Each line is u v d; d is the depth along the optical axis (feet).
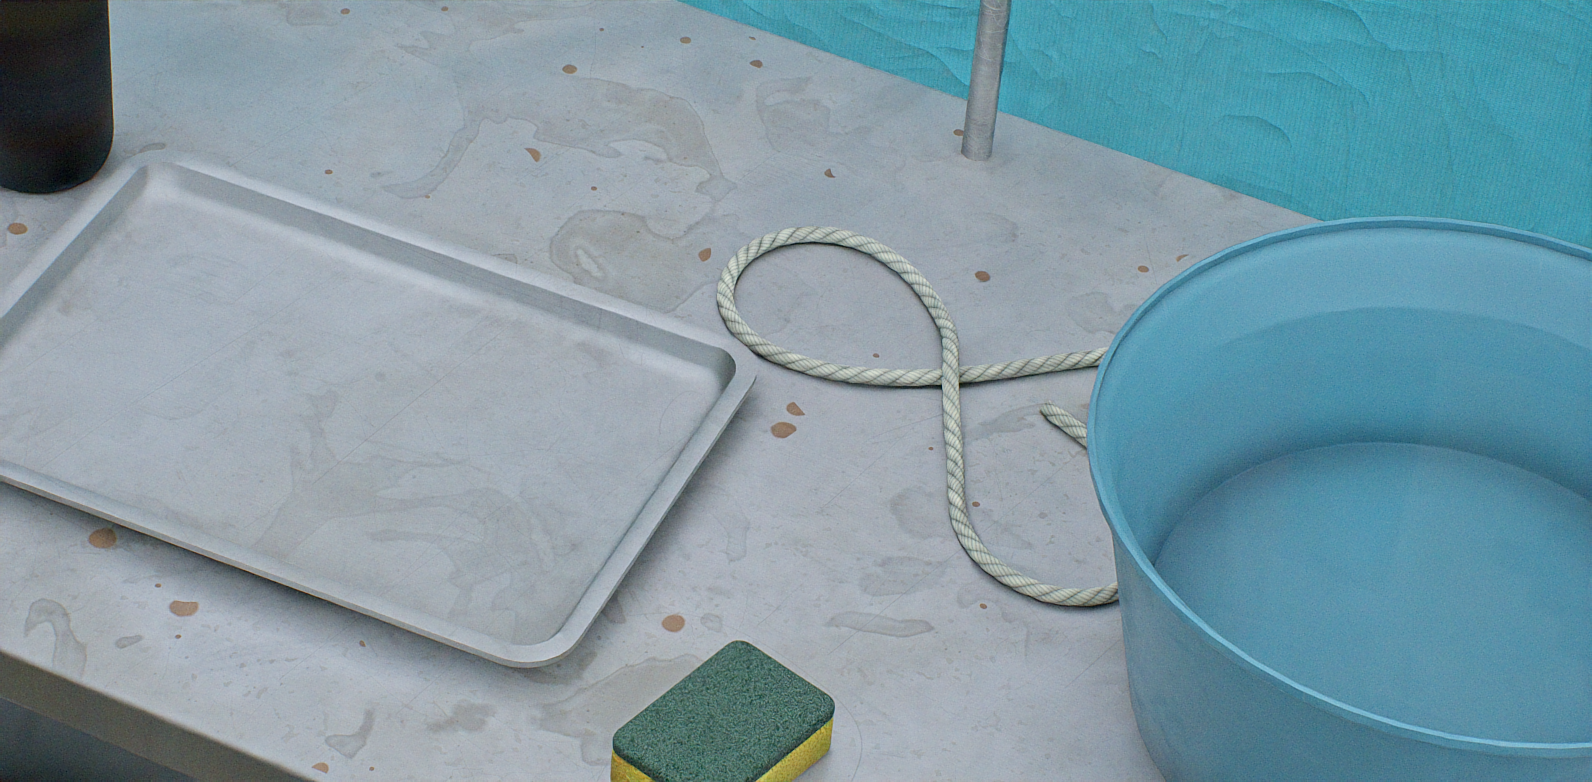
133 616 6.465
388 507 6.679
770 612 6.570
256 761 6.276
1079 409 6.993
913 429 6.925
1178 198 7.449
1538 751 5.714
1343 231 6.575
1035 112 8.866
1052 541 6.740
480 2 7.754
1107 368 6.281
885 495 6.797
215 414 6.820
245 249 7.146
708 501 6.756
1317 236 6.563
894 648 6.528
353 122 7.452
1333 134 8.515
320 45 7.619
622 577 6.517
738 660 6.337
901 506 6.779
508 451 6.800
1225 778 6.117
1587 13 8.086
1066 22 8.674
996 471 6.860
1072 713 6.446
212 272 7.093
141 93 7.473
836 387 6.993
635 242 7.249
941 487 6.821
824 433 6.902
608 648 6.484
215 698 6.344
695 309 7.122
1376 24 8.300
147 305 7.016
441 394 6.896
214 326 6.987
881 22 8.936
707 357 6.960
